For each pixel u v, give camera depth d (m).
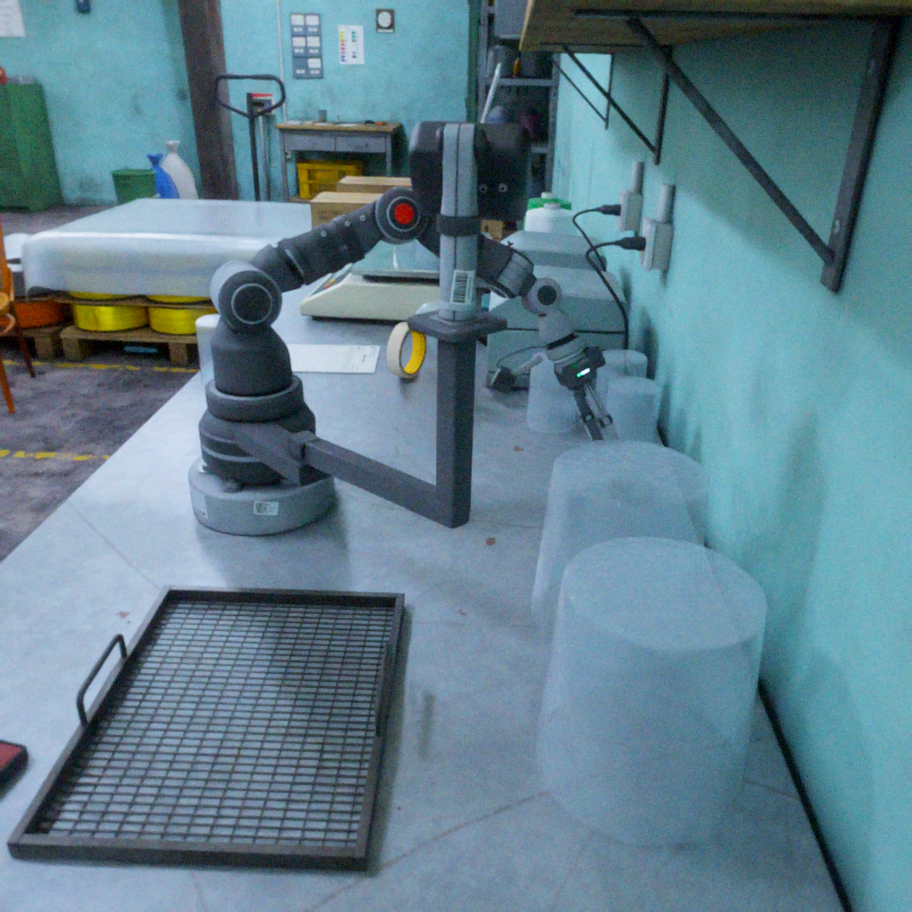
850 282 0.595
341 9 6.969
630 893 0.535
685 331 1.126
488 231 3.553
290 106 7.326
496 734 0.660
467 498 0.710
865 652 0.544
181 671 0.720
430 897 0.530
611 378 1.338
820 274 0.652
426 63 7.106
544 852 0.562
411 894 0.531
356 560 0.886
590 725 0.671
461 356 0.647
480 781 0.616
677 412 1.152
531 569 0.877
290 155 7.471
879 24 0.551
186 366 3.781
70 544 0.903
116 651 0.742
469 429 0.682
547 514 0.986
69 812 0.583
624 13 0.541
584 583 0.856
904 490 0.502
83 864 0.546
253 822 0.579
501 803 0.598
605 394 1.352
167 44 7.173
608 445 0.984
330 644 0.753
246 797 0.595
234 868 0.546
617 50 1.783
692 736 0.663
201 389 1.333
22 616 0.785
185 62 7.226
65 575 0.849
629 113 1.769
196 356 3.888
